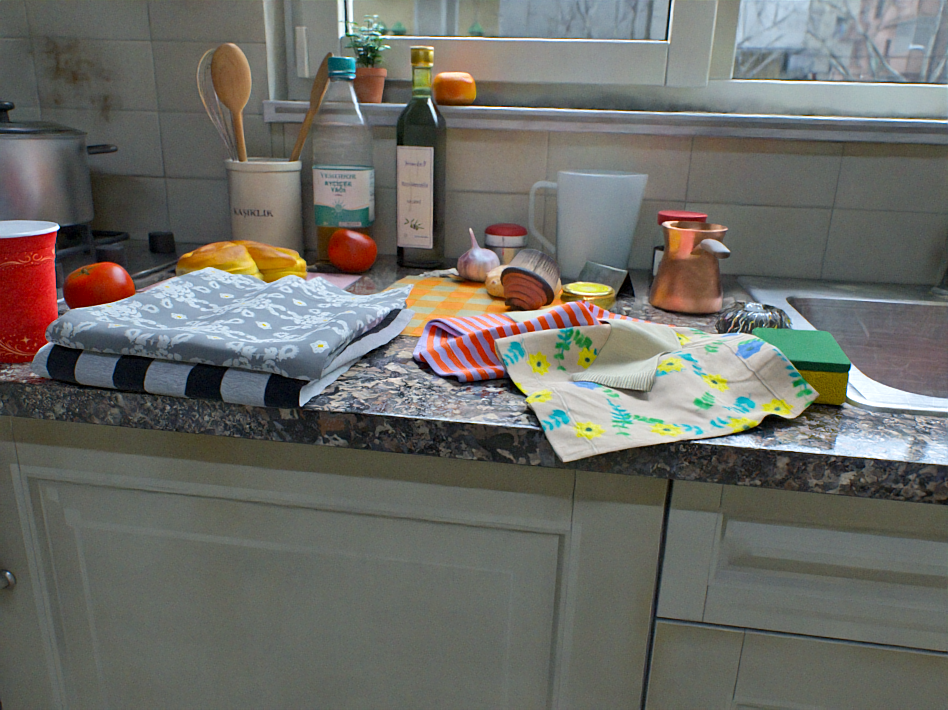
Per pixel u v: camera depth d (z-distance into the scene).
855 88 1.034
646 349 0.651
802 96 1.047
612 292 0.832
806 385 0.551
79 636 0.704
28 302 0.600
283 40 1.128
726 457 0.503
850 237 1.029
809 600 0.571
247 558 0.641
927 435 0.527
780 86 1.047
